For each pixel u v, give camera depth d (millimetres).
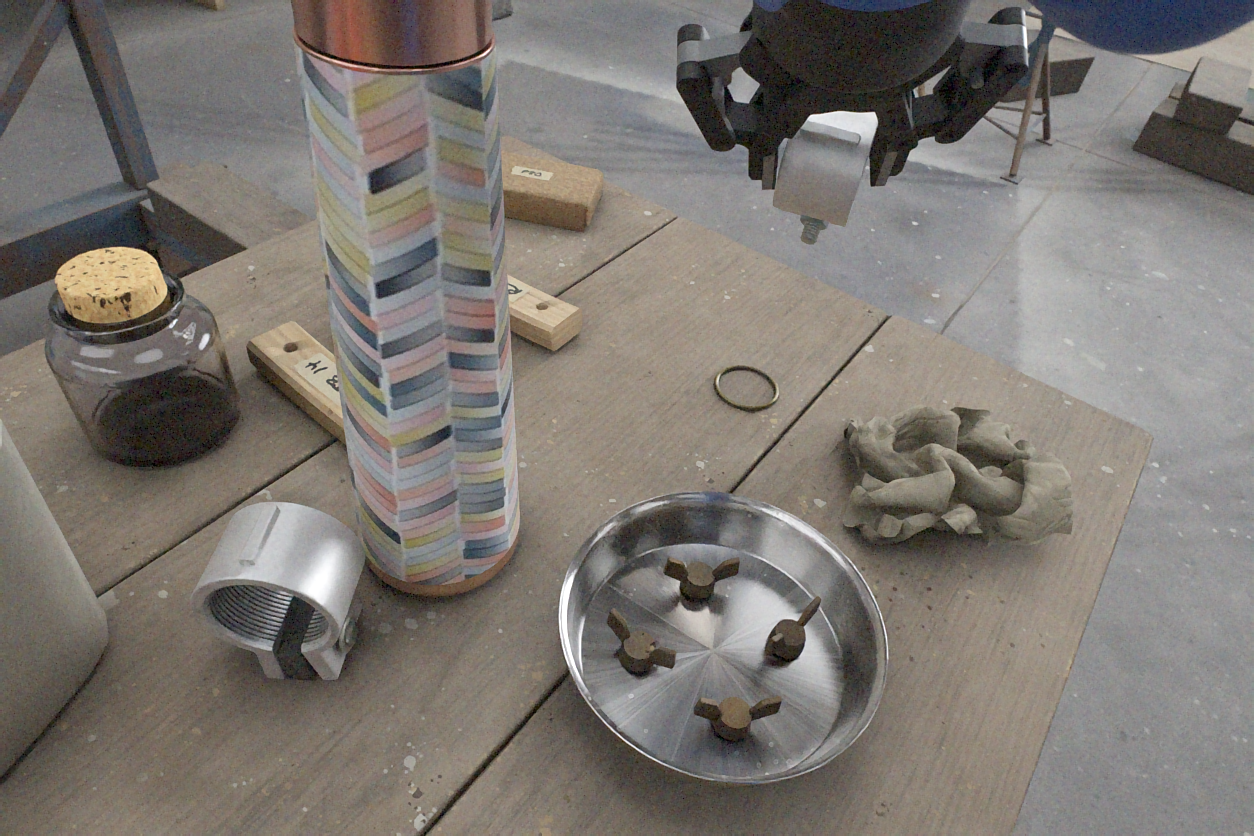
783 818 352
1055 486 447
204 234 1437
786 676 387
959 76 342
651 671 381
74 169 2133
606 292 612
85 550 408
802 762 356
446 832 333
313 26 231
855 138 387
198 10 2964
